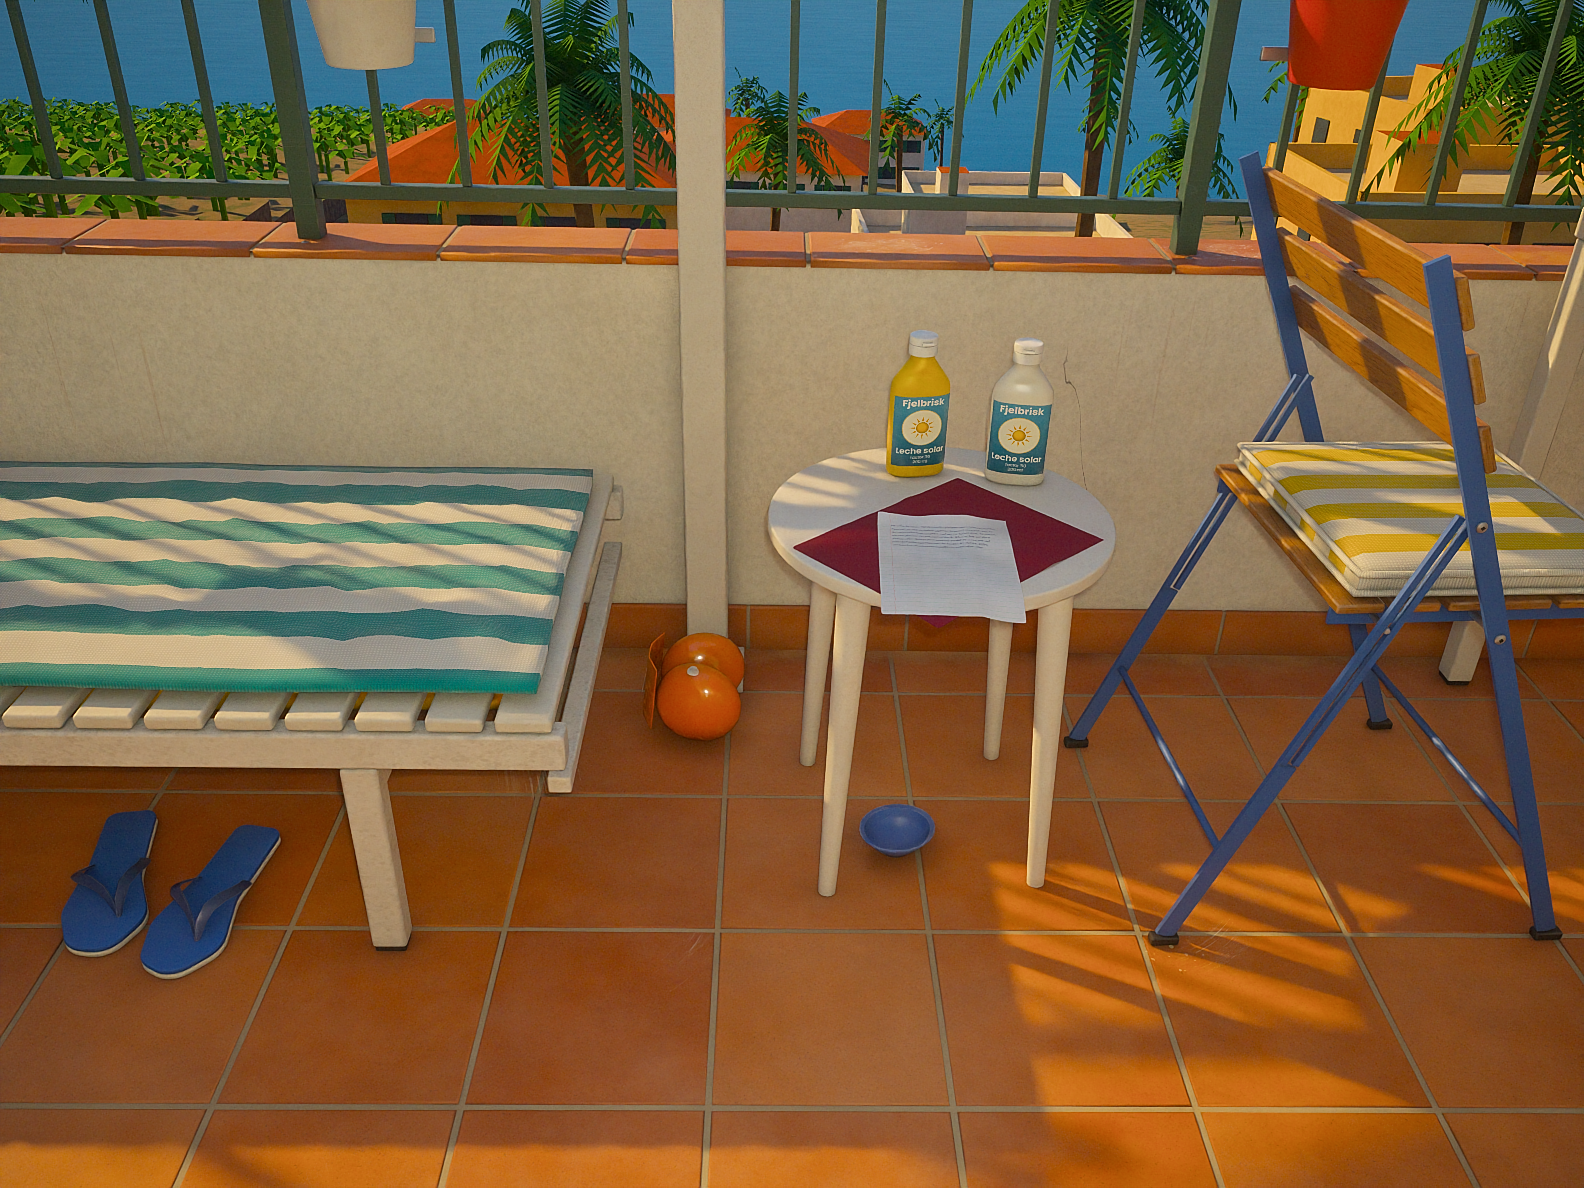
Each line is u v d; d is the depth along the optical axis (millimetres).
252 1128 1310
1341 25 1560
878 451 1670
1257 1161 1302
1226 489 1658
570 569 1637
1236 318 1837
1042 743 1529
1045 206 1814
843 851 1685
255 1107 1333
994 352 1858
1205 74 1725
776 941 1546
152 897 1586
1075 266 1794
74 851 1654
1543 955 1554
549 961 1510
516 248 1799
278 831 1695
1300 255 1502
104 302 1804
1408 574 1354
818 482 1586
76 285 1791
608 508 1883
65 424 1894
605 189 1797
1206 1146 1318
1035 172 1795
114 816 1690
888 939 1552
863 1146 1307
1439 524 1439
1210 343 1855
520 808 1746
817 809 1757
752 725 1919
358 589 1529
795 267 1792
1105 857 1687
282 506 1710
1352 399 1901
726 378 1824
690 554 1913
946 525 1489
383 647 1419
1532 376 1887
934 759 1858
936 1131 1324
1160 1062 1405
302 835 1689
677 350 1850
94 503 1705
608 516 1889
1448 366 1184
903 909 1597
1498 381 1890
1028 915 1593
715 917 1580
